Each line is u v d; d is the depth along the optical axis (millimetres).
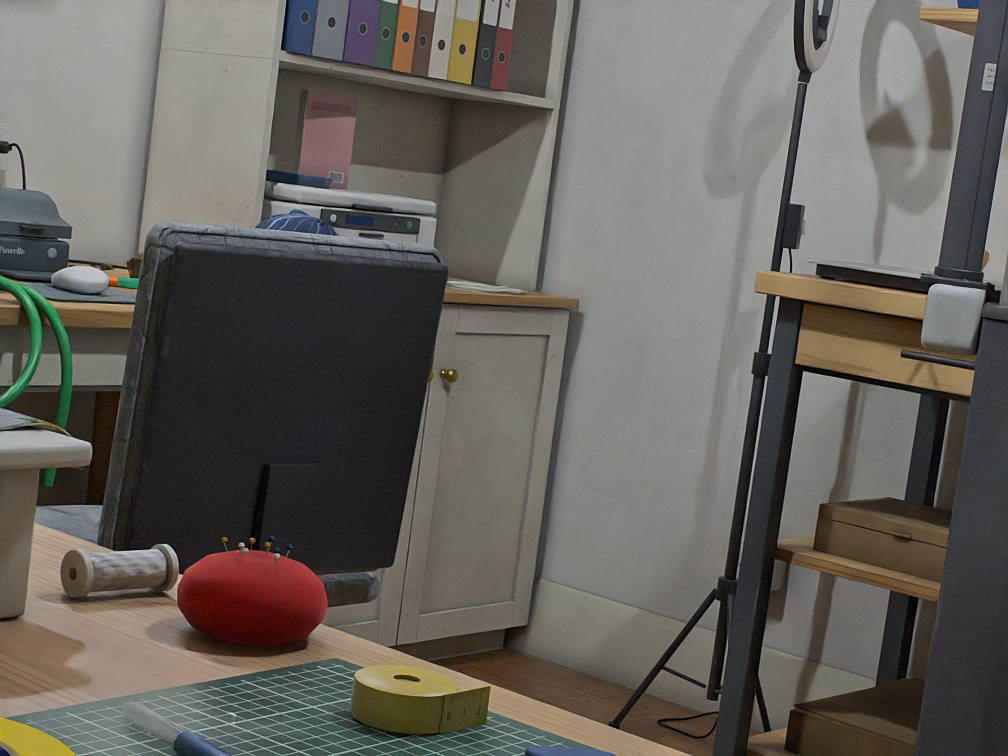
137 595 989
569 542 4005
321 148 3679
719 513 3768
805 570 3645
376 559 2435
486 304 3784
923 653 3489
